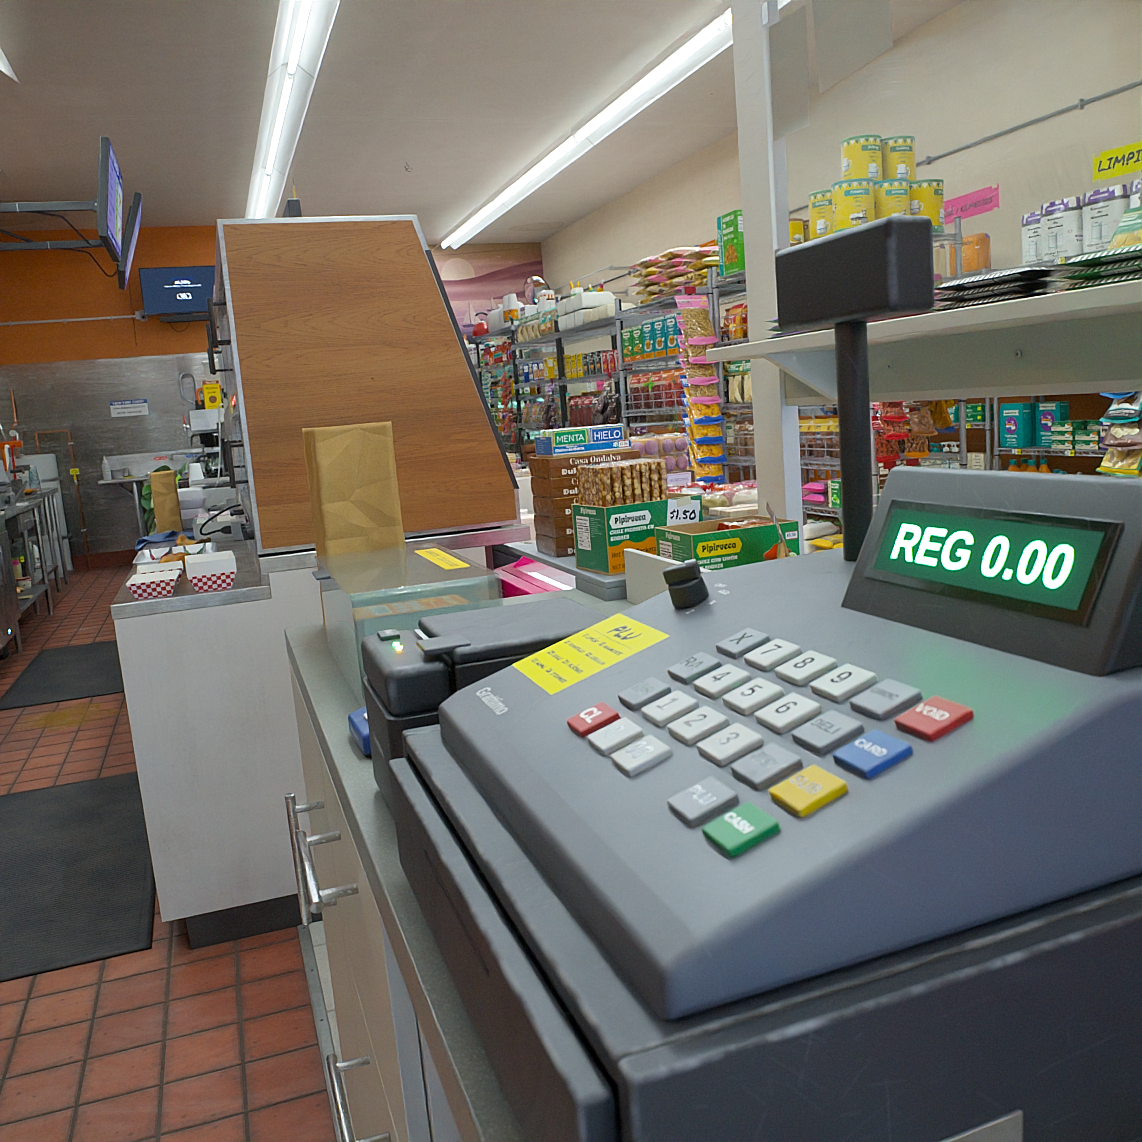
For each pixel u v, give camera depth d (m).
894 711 0.444
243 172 8.397
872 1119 0.353
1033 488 0.480
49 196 8.589
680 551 1.554
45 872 3.013
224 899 2.526
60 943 2.571
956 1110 0.367
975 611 0.488
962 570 0.503
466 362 2.573
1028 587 0.461
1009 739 0.392
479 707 0.638
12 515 6.416
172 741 2.437
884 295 0.629
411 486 2.562
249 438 2.415
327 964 2.401
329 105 6.815
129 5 4.929
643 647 0.633
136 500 9.960
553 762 0.523
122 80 5.968
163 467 8.485
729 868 0.379
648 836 0.421
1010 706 0.415
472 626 0.828
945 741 0.408
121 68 5.771
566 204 10.904
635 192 10.320
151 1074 2.023
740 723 0.489
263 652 2.485
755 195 1.580
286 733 2.529
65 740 4.393
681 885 0.380
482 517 2.636
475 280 13.037
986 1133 0.371
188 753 2.453
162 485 3.922
